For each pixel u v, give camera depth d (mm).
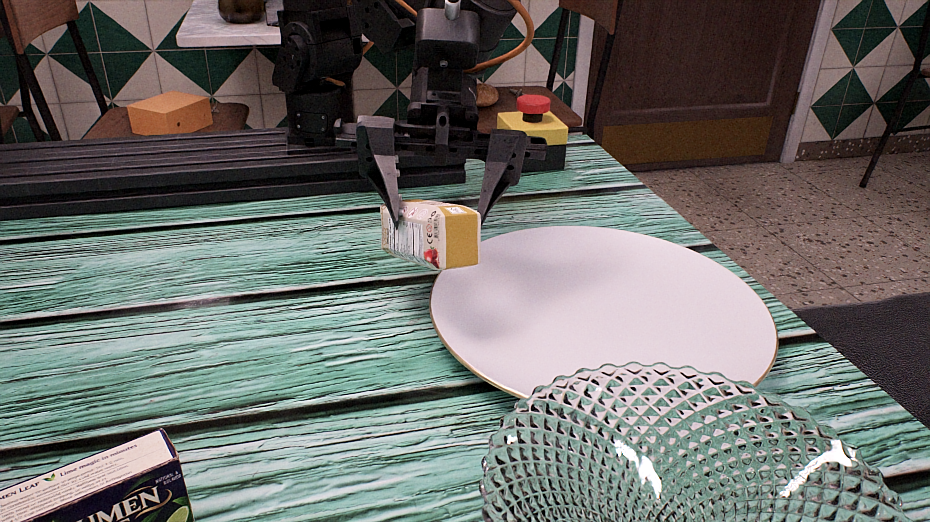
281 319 579
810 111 2851
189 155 775
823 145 2948
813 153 2956
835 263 2208
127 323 570
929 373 1730
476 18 521
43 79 2161
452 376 521
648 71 2611
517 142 559
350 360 534
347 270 649
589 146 940
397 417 482
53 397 492
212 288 618
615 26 1834
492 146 554
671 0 2498
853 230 2408
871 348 1814
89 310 584
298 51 722
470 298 591
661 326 565
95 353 535
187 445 455
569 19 2443
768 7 2595
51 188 714
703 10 2544
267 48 2264
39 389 499
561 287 613
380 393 503
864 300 2024
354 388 507
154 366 523
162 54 2203
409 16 575
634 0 2472
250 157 774
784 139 2891
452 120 581
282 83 757
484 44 590
